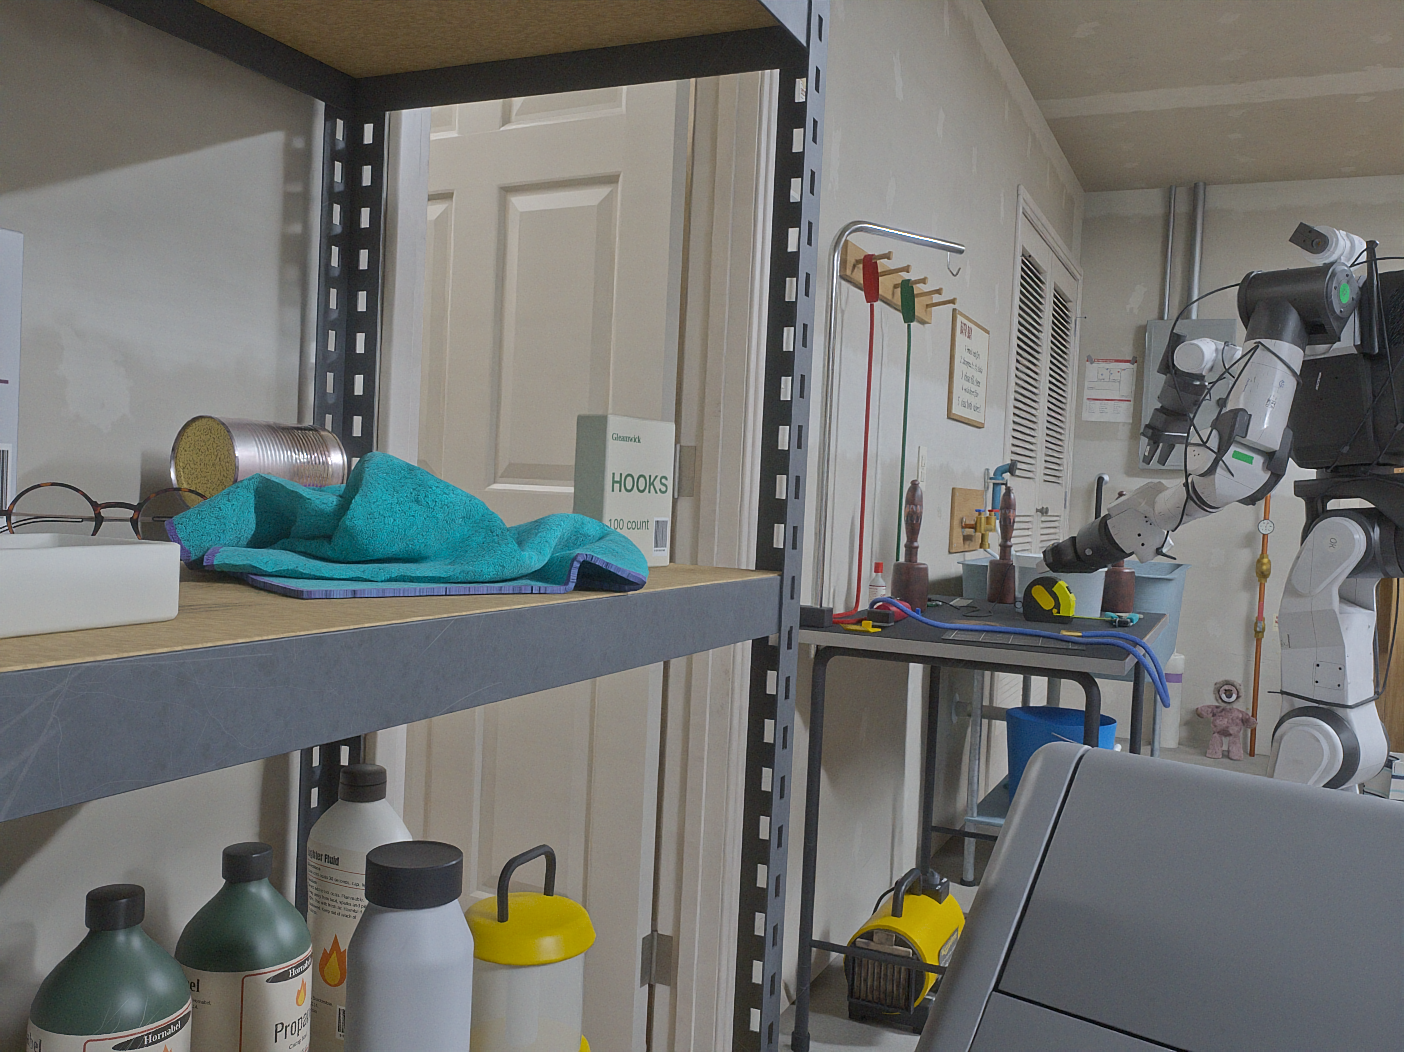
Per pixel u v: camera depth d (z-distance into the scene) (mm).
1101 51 3753
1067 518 5445
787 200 927
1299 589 2027
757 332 2045
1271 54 3712
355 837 977
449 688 531
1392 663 4460
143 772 386
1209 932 726
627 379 2069
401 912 710
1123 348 5380
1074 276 5307
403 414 1206
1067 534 5448
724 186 2027
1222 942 719
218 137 996
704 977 2067
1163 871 765
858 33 2461
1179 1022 700
